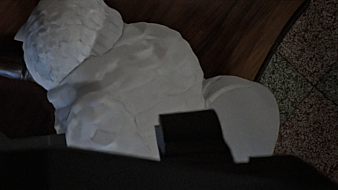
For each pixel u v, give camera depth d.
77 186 0.070
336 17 1.125
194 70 0.228
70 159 0.070
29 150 0.072
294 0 0.323
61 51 0.211
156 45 0.224
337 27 1.130
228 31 0.322
